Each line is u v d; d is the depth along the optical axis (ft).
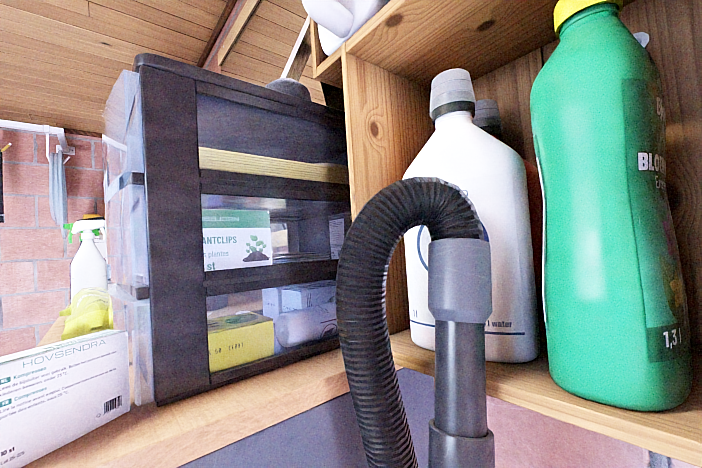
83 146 6.840
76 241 6.666
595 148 0.586
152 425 0.822
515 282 0.792
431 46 1.081
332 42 1.204
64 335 1.763
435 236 0.762
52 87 5.120
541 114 0.653
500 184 0.804
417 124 1.316
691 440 0.473
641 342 0.543
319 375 1.078
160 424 0.824
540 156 0.679
